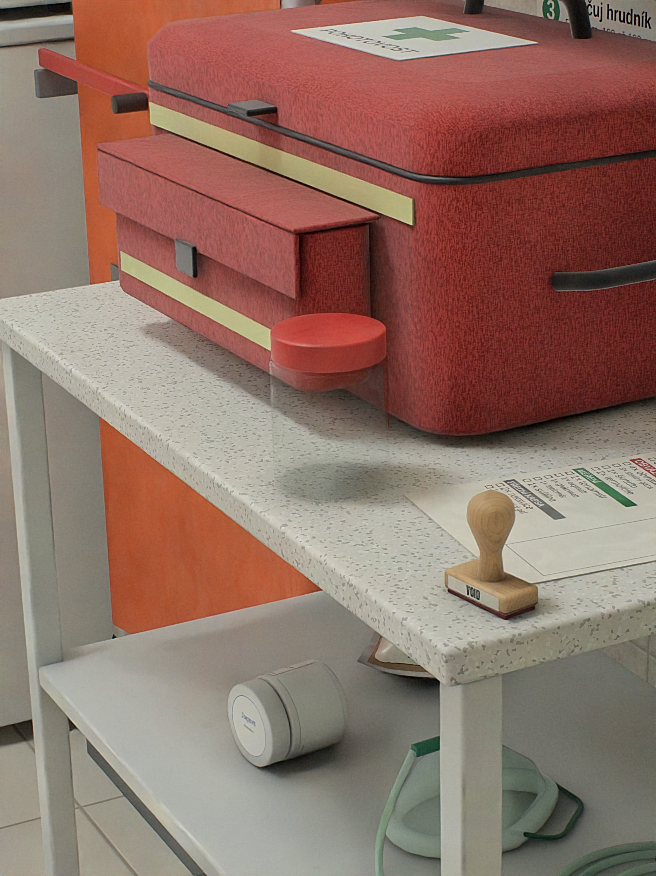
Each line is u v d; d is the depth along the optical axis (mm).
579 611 1089
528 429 1351
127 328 1583
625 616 1096
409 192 1277
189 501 2216
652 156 1316
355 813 1513
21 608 2497
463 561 1154
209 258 1413
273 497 1251
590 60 1361
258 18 1563
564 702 1667
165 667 1744
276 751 1553
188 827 1500
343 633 1797
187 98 1527
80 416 2458
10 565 2473
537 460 1298
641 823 1489
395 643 1100
